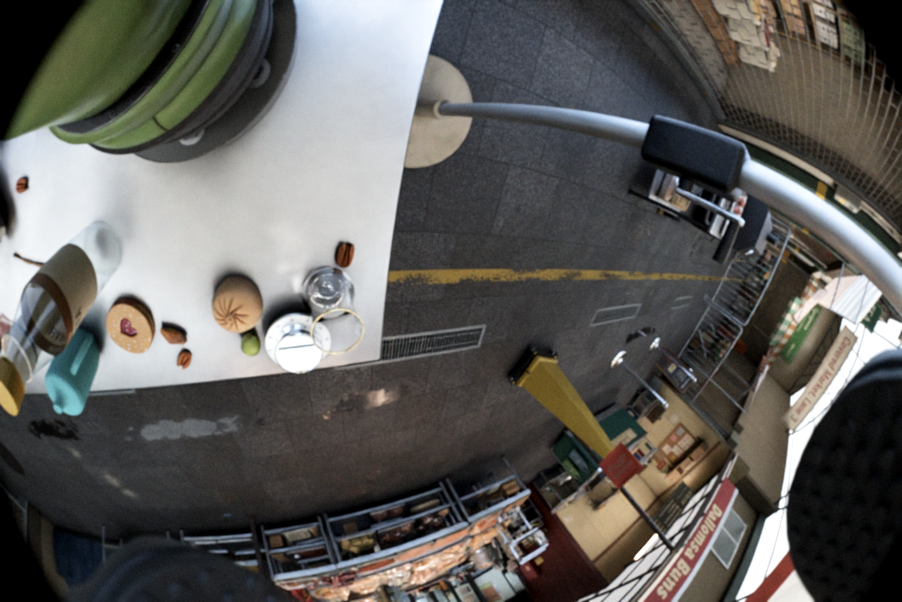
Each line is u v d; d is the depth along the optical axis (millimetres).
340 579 2197
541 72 1157
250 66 109
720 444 4352
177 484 1424
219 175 198
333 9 156
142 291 199
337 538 2354
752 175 215
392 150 272
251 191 224
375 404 1966
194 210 200
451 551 3033
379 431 2165
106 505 1008
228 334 286
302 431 1779
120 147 67
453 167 1294
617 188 1886
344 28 174
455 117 1071
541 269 1983
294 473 1991
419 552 2664
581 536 4674
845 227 119
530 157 1440
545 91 1233
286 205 251
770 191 200
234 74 92
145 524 1389
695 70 1387
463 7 825
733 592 1918
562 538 4758
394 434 2279
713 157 247
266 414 1553
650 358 4819
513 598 5734
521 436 3620
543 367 2329
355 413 1924
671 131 286
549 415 3661
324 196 266
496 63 1053
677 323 4640
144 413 1055
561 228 1851
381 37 194
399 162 283
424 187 1290
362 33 184
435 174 1276
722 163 239
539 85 1200
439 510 2948
